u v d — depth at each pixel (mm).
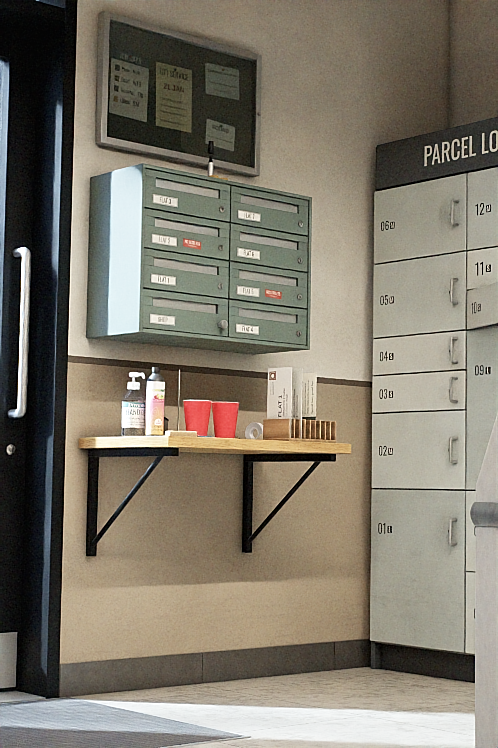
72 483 4310
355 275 5160
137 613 4445
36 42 4478
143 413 4244
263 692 4419
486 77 5417
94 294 4346
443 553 4792
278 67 4960
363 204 5206
